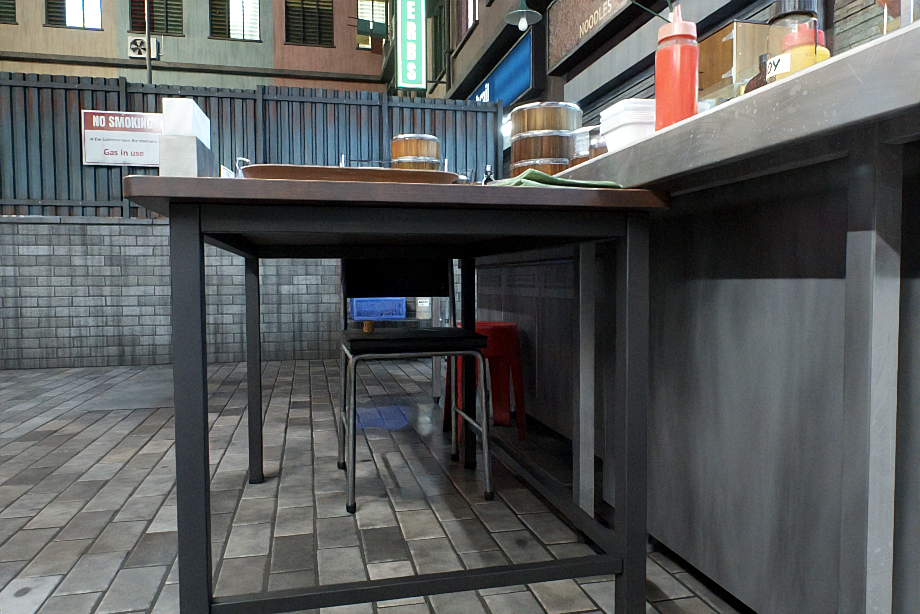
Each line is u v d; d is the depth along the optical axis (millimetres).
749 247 1033
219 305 5006
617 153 1076
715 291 1121
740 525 1066
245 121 5114
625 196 994
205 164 969
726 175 988
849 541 768
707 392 1148
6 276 4671
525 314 2627
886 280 735
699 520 1178
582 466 1536
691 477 1200
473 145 5539
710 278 1134
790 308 948
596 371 1989
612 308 1499
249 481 2021
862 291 744
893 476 749
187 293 904
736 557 1077
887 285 735
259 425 2022
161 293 4907
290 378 4213
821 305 890
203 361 917
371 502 1848
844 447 773
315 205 949
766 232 994
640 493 1078
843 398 773
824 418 888
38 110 4767
